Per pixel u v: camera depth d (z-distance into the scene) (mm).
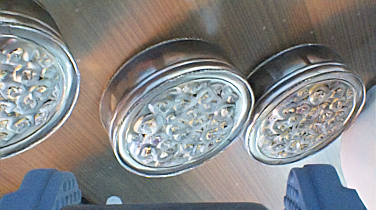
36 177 151
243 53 232
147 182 266
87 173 245
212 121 220
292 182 154
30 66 169
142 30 203
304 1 225
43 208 139
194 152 229
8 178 228
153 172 230
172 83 199
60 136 223
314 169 150
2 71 166
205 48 211
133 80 203
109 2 190
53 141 224
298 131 247
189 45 209
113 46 203
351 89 244
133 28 201
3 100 173
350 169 260
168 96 201
